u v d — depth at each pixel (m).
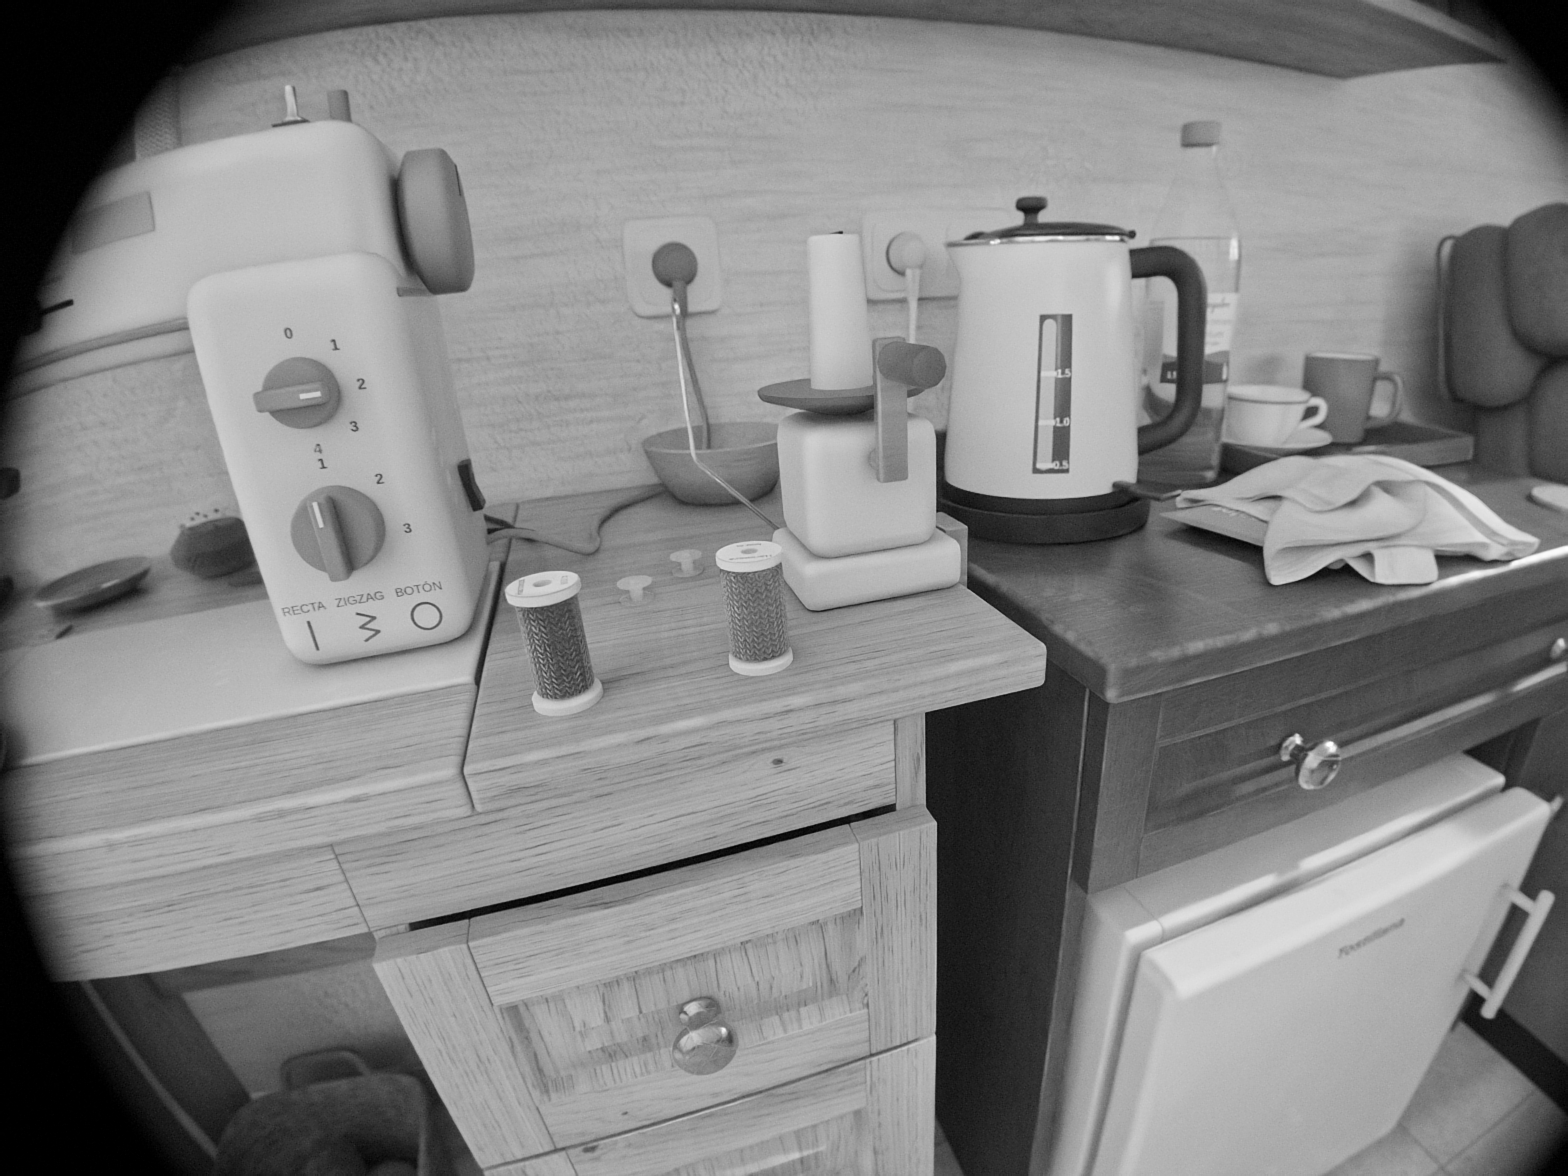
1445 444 0.732
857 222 0.707
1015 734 0.527
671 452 0.598
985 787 0.591
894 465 0.374
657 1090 0.412
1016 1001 0.604
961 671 0.358
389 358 0.334
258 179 0.296
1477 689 0.568
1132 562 0.524
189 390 0.571
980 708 0.573
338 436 0.337
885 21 0.645
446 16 0.531
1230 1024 0.508
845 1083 0.464
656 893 0.364
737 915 0.382
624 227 0.637
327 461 0.339
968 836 0.642
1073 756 0.459
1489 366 0.845
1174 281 0.575
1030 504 0.565
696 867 0.380
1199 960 0.488
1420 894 0.542
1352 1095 0.670
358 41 0.521
